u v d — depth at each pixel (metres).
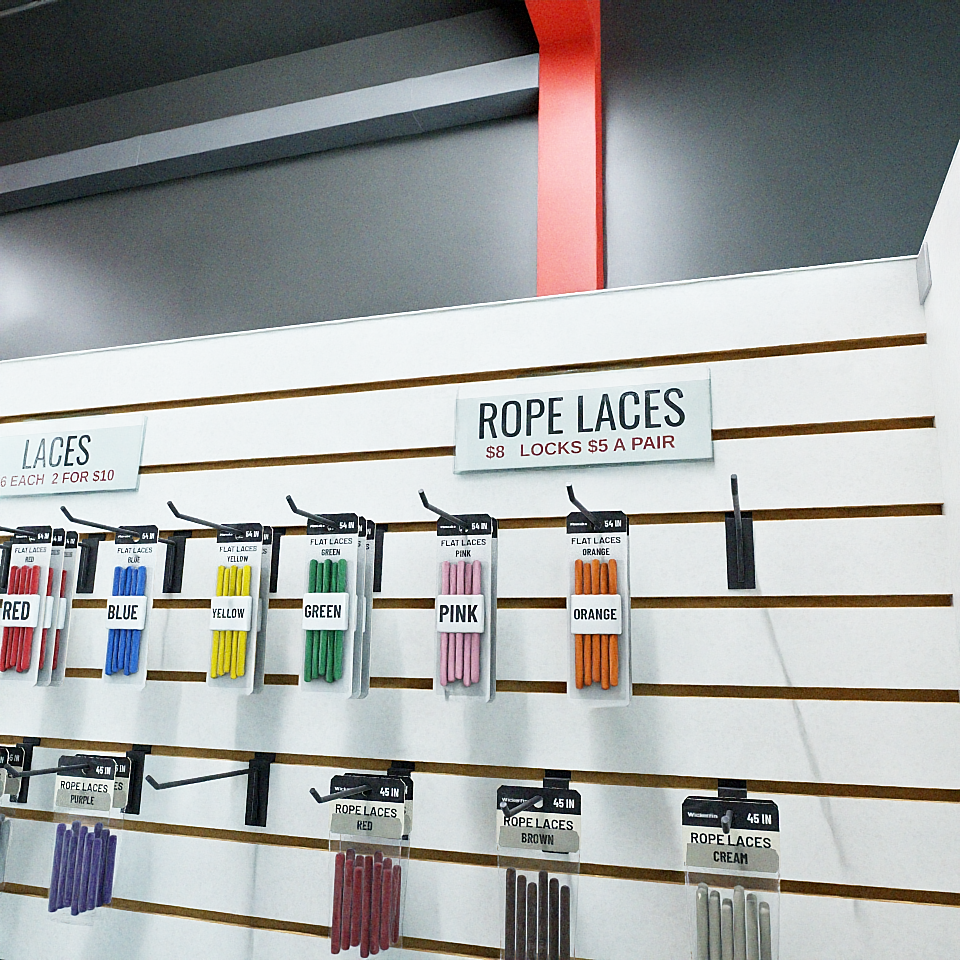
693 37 2.945
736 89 2.850
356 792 0.700
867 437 0.731
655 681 0.739
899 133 2.644
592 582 0.715
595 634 0.705
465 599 0.736
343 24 3.340
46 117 3.892
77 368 1.028
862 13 2.772
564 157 2.857
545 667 0.772
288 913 0.793
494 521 0.771
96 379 1.015
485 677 0.727
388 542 0.848
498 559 0.809
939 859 0.645
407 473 0.859
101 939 0.847
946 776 0.656
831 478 0.732
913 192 2.589
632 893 0.706
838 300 0.765
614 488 0.789
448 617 0.738
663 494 0.774
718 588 0.741
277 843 0.826
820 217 2.662
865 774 0.673
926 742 0.665
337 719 0.822
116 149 3.514
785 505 0.739
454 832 0.763
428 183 3.147
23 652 0.846
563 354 0.836
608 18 3.070
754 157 2.775
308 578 0.768
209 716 0.866
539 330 0.849
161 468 0.971
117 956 0.837
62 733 0.916
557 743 0.753
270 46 3.466
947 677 0.671
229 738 0.853
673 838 0.706
